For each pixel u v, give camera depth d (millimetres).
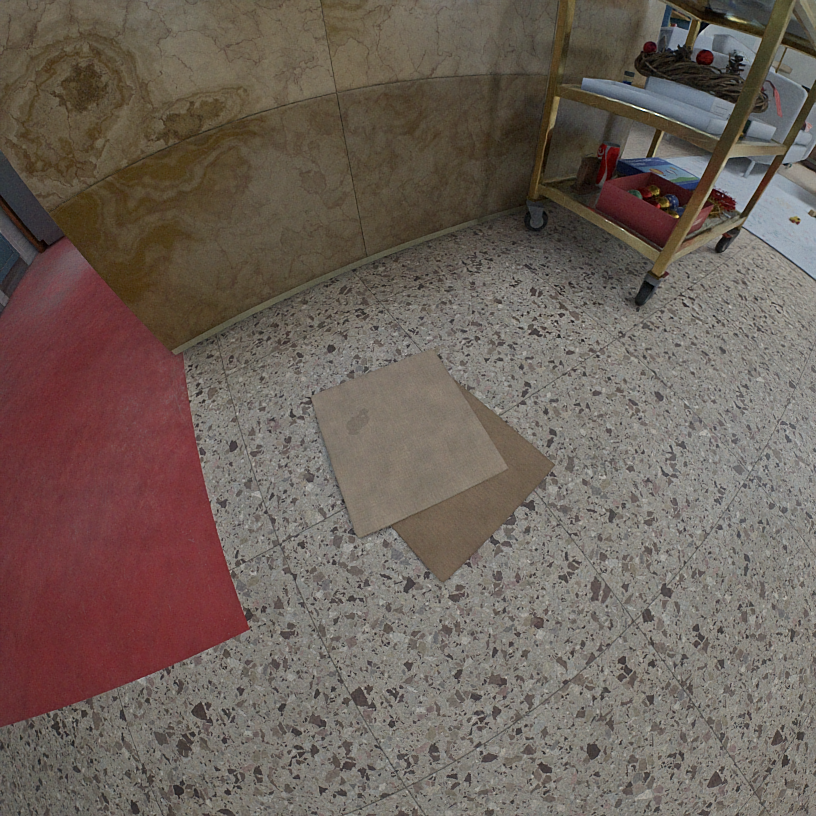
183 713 312
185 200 467
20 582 394
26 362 765
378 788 269
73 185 331
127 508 488
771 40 177
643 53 452
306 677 352
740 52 929
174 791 243
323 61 402
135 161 369
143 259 494
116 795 218
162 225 473
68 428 597
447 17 412
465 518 460
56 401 649
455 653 365
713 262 798
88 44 205
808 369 558
